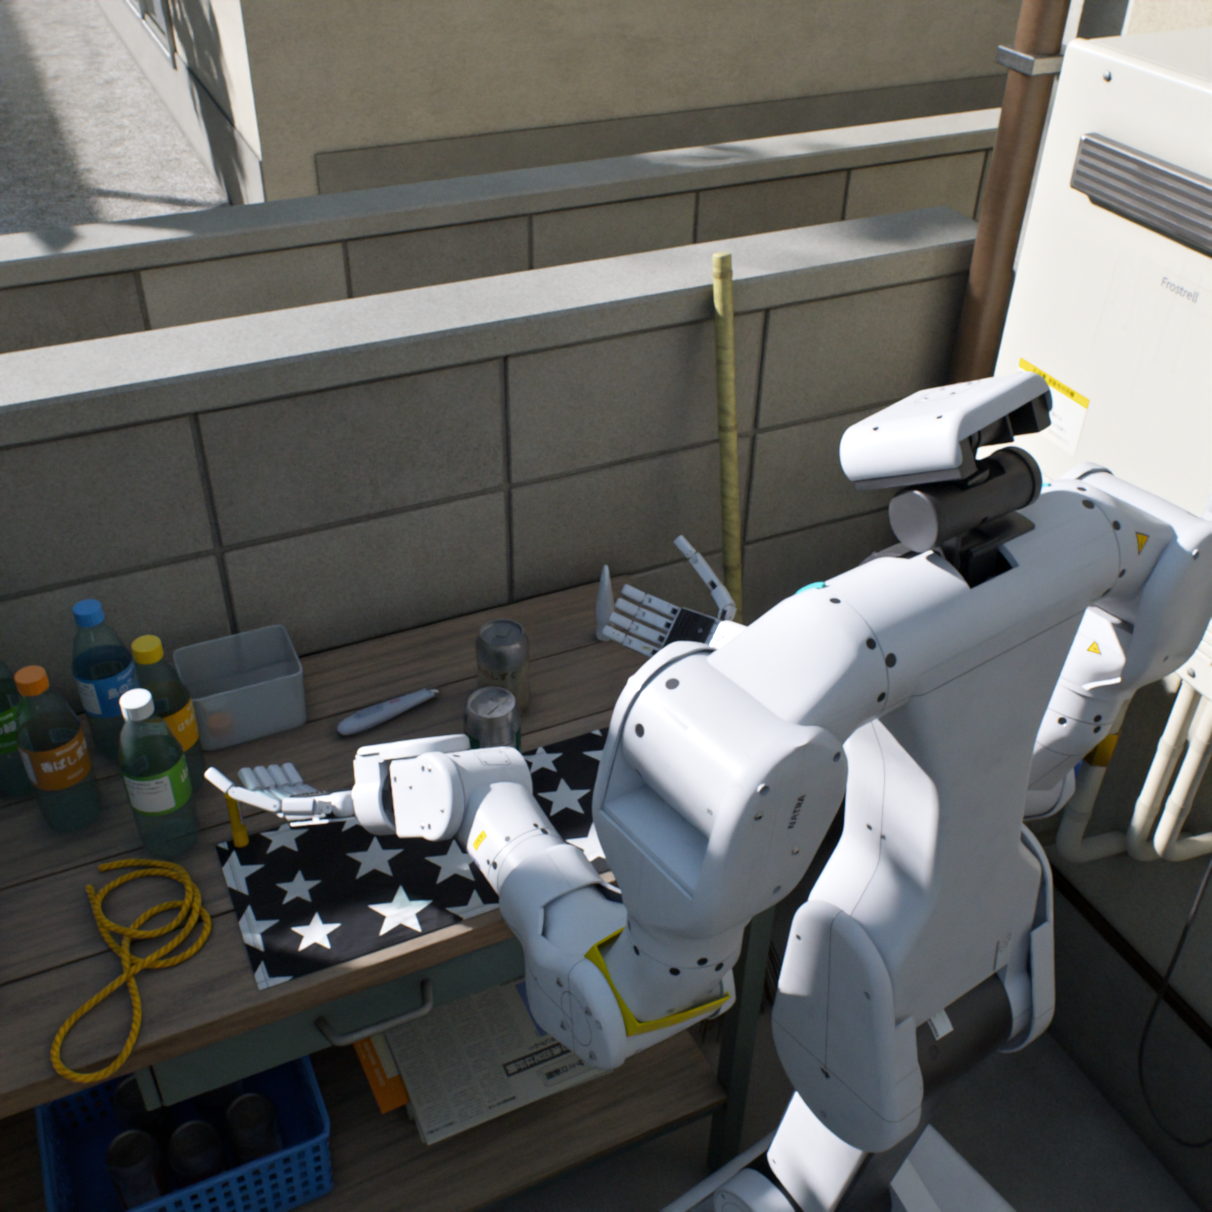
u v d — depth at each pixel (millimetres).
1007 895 1090
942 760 939
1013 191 1738
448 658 1741
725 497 1811
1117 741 1756
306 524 1649
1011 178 1728
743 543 2017
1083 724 1122
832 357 1876
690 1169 2025
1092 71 1350
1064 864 2097
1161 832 1684
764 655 861
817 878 2512
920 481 866
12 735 1458
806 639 854
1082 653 1101
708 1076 1894
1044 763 1159
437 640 1772
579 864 1125
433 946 1360
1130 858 1949
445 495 1717
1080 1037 2161
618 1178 2010
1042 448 1557
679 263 1760
